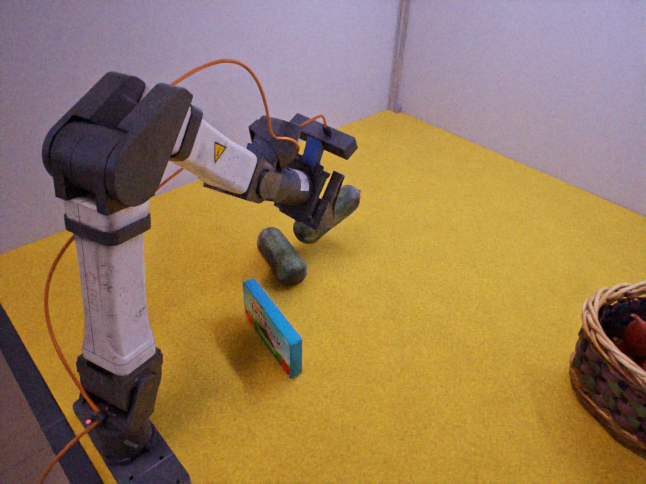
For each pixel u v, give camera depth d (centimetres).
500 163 128.1
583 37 106.0
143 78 97.6
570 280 93.5
